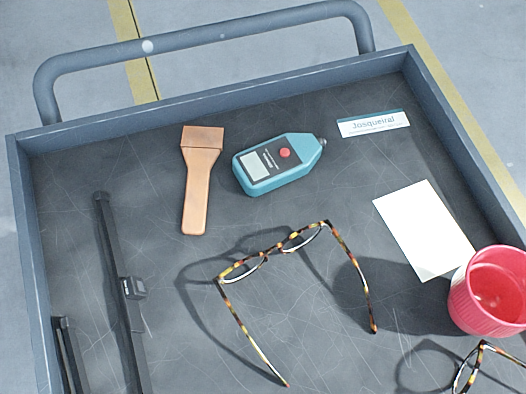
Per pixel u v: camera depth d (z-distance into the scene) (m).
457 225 0.610
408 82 0.708
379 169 0.641
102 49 0.635
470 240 0.602
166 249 0.582
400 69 0.718
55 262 0.569
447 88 1.825
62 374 0.516
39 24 1.885
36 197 0.605
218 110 0.669
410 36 1.933
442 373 0.531
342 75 0.688
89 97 1.744
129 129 0.645
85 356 0.525
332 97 0.690
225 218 0.602
